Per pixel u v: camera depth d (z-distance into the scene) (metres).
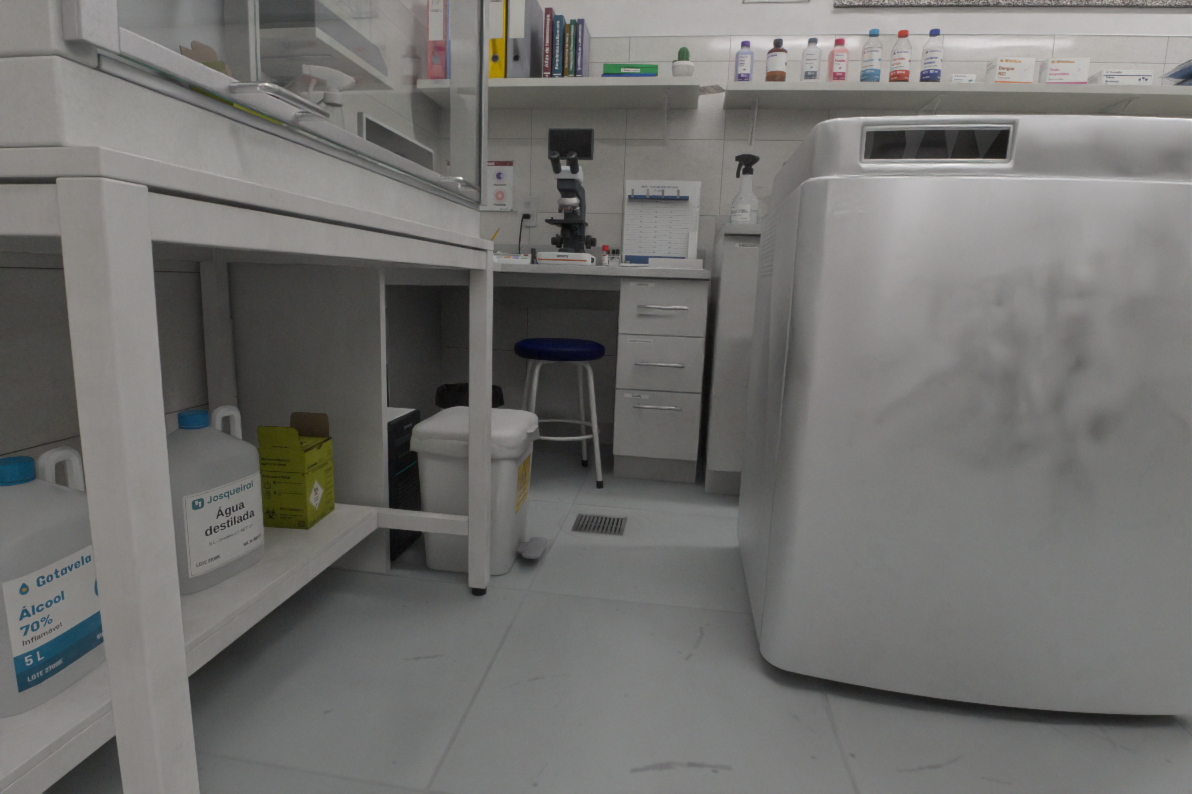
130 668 0.486
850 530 1.036
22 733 0.675
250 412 1.487
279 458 1.247
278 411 1.475
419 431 1.454
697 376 2.162
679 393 2.181
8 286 0.997
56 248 1.017
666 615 1.360
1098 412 0.930
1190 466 0.933
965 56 2.374
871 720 1.040
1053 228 0.898
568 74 2.379
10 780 0.622
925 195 0.930
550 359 2.082
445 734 0.975
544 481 2.253
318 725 0.982
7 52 0.416
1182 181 0.868
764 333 1.397
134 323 0.454
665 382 2.182
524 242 2.742
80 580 0.765
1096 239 0.891
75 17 0.410
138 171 0.448
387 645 1.208
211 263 1.374
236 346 1.464
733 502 2.101
